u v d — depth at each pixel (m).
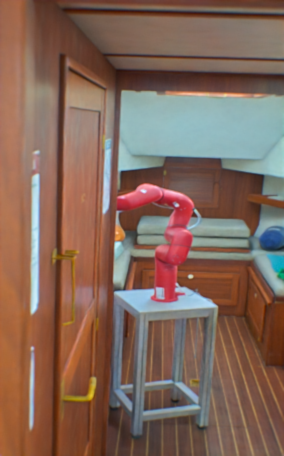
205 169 5.491
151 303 2.941
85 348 1.852
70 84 1.213
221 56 1.802
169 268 2.948
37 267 1.006
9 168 0.564
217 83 2.379
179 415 3.010
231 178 5.503
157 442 2.934
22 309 0.599
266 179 5.462
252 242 5.224
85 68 1.370
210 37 1.409
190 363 3.909
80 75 1.360
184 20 1.185
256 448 2.909
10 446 0.632
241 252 4.817
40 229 1.020
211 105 4.291
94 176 1.819
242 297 4.847
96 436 2.457
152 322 4.681
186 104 4.293
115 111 2.415
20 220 0.576
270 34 1.332
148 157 5.207
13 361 0.609
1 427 0.627
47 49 0.989
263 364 3.931
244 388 3.565
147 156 5.185
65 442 1.514
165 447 2.892
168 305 2.918
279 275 3.966
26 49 0.544
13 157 0.561
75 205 1.441
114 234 2.534
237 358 4.017
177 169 5.498
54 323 1.226
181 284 4.824
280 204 4.964
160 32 1.355
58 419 1.282
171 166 5.493
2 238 0.580
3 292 0.593
